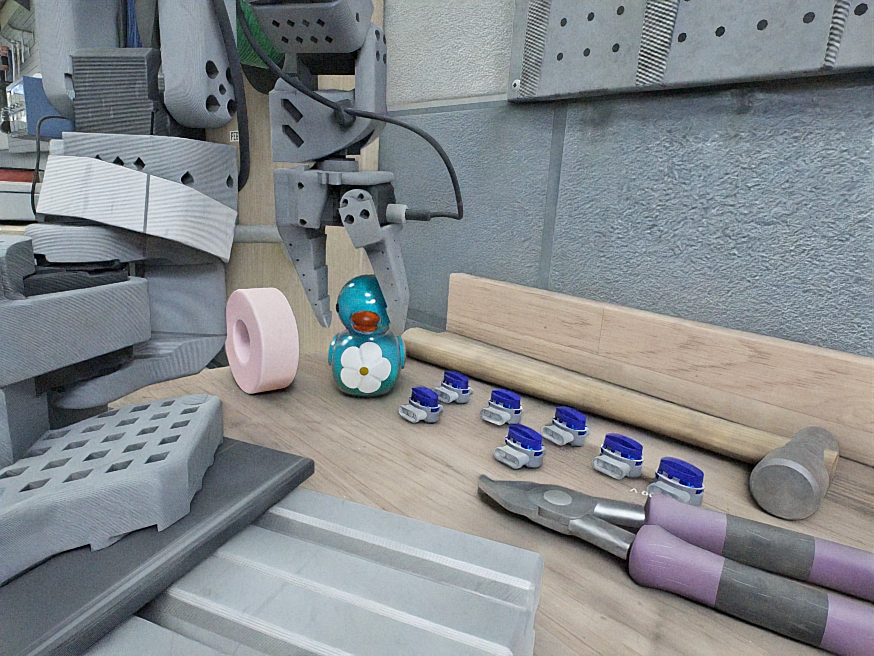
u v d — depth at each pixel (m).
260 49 0.270
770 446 0.295
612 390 0.359
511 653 0.124
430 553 0.155
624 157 0.434
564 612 0.193
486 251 0.551
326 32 0.275
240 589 0.137
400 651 0.121
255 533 0.159
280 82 0.314
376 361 0.359
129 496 0.140
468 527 0.239
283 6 0.266
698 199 0.397
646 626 0.189
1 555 0.121
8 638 0.111
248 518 0.161
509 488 0.247
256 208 0.859
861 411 0.322
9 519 0.122
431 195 0.601
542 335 0.486
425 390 0.344
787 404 0.350
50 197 0.166
